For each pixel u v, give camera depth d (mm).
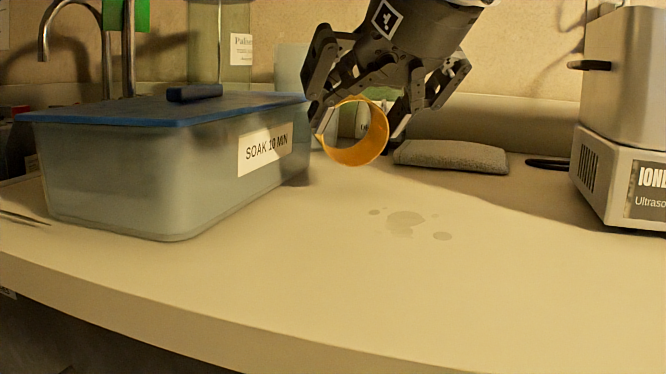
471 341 209
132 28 541
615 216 344
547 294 254
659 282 263
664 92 310
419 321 227
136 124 283
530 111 692
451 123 736
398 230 353
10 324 345
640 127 323
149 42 905
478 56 716
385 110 636
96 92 957
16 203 384
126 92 557
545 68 687
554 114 681
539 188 496
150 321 242
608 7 596
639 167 329
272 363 220
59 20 975
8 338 353
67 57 990
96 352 306
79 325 305
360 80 348
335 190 465
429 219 384
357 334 215
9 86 1059
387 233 349
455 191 474
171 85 888
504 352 199
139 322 245
